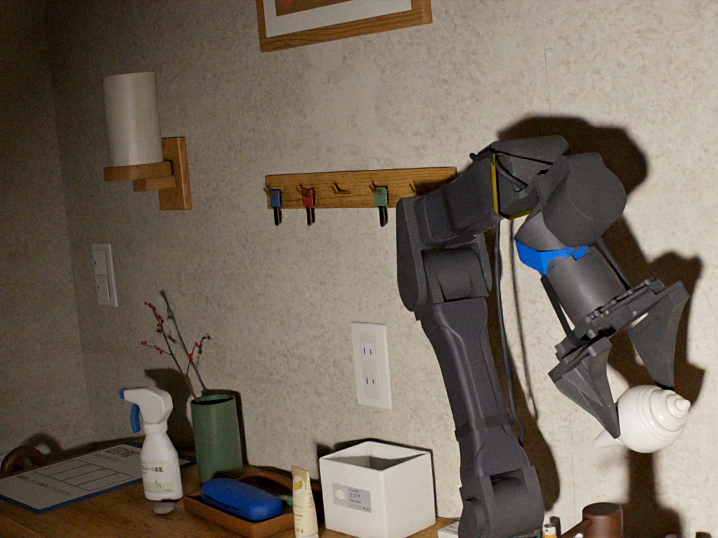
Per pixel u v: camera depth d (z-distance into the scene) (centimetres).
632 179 123.3
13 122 214.9
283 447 179.1
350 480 148.2
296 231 168.7
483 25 136.0
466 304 125.4
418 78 145.5
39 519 166.4
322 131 161.1
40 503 173.0
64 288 223.4
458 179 116.7
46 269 220.6
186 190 187.4
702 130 115.7
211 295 188.0
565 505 137.1
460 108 140.9
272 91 168.3
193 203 188.1
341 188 157.7
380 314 157.5
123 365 213.9
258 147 172.7
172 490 170.4
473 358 123.3
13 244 215.8
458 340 123.9
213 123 180.6
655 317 101.7
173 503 165.9
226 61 175.7
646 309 99.2
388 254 154.6
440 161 144.8
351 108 155.9
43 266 220.2
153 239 199.1
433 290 124.6
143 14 191.7
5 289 214.9
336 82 157.4
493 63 135.8
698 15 113.8
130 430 215.8
